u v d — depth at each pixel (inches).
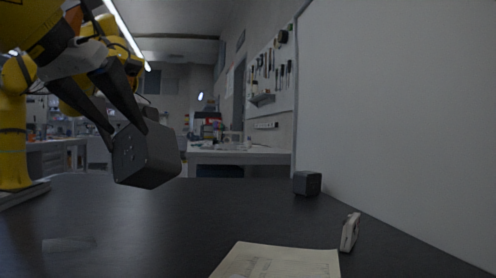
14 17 5.58
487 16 11.15
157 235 21.72
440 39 17.07
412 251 17.47
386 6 24.02
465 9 13.30
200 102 317.30
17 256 12.92
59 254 15.15
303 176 37.49
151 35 256.96
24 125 26.28
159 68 342.74
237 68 166.92
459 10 14.01
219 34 261.23
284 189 43.58
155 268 15.89
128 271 14.95
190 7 196.00
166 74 345.27
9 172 23.85
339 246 20.16
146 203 31.58
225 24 230.34
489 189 12.54
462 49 14.72
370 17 27.47
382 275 14.60
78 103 11.82
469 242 13.70
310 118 47.52
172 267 16.31
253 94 105.25
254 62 116.14
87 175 46.85
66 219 22.31
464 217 14.74
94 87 24.50
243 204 33.69
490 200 12.30
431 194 18.93
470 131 14.76
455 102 16.27
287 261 17.81
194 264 17.04
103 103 17.59
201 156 60.65
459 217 15.29
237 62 163.36
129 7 186.55
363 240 21.03
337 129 37.43
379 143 27.35
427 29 18.48
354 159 32.64
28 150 67.17
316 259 17.98
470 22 13.16
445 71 17.08
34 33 6.93
